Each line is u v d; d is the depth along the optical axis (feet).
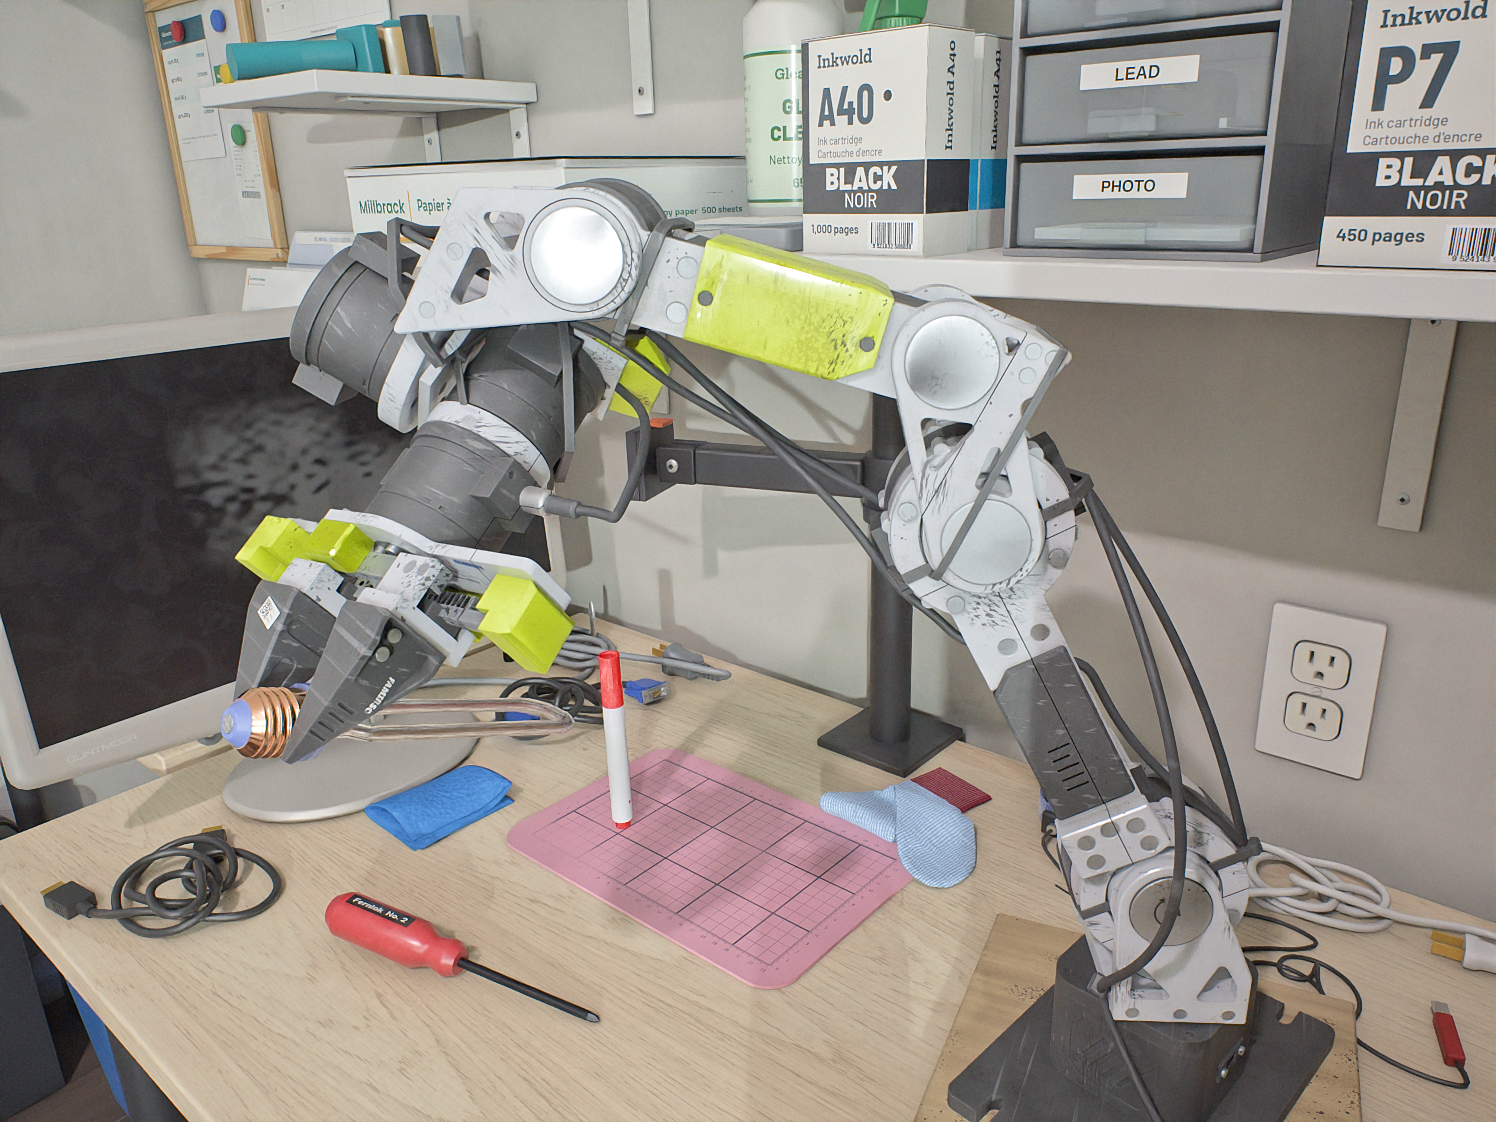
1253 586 2.505
